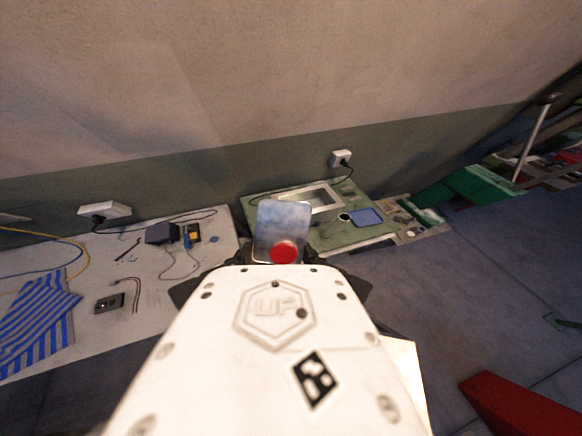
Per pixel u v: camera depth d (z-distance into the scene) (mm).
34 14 214
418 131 716
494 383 952
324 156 693
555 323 1204
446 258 1514
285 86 385
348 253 1542
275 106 424
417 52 398
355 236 669
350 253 1504
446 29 368
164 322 526
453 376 1037
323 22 300
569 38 484
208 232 731
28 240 661
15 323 516
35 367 461
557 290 1348
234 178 660
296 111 455
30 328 506
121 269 630
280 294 79
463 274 1426
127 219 720
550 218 1797
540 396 821
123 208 608
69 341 493
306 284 87
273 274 95
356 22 313
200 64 306
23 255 663
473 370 1054
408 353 479
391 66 412
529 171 748
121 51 264
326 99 447
